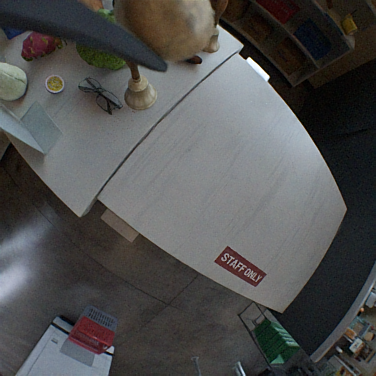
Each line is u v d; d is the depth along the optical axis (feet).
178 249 1.085
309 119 3.869
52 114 0.869
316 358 0.658
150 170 1.028
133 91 0.829
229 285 1.185
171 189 1.059
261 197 1.196
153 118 1.016
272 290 1.298
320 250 1.428
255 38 3.969
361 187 1.463
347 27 1.586
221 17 3.786
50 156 0.886
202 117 1.079
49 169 0.888
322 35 2.620
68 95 0.885
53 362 1.821
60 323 3.111
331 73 3.540
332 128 2.700
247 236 1.188
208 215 1.116
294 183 1.268
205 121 1.084
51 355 1.965
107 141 0.966
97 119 0.944
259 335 3.469
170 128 1.041
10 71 0.542
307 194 1.314
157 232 1.053
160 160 1.038
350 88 2.591
